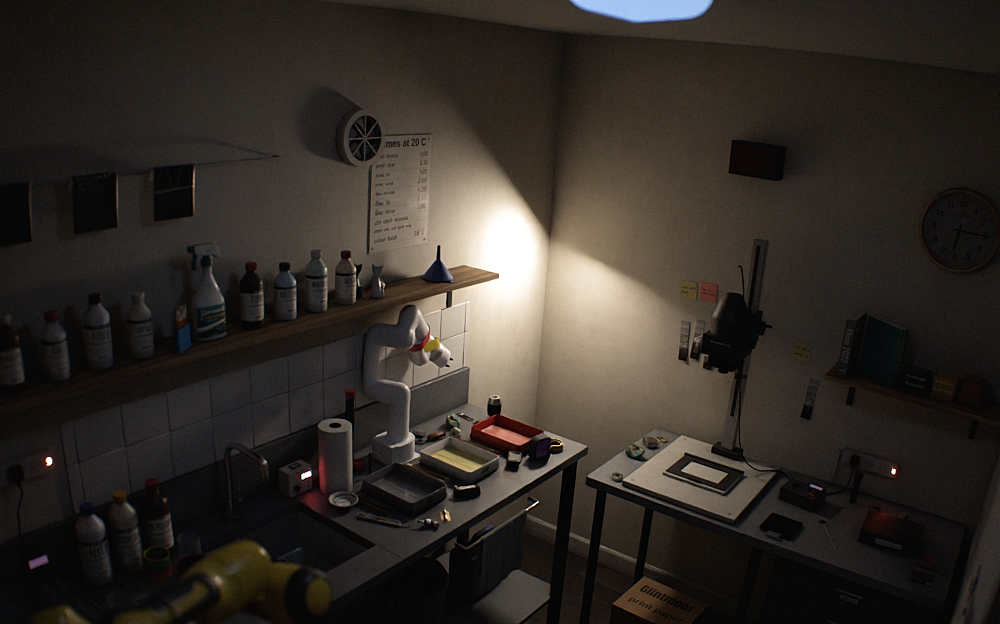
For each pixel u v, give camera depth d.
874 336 2.780
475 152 3.093
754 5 1.653
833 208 2.869
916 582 2.391
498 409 3.205
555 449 2.998
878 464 2.910
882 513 2.737
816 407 3.063
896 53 2.292
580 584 3.682
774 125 2.939
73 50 1.723
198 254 2.072
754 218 3.068
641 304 3.452
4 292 1.725
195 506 2.333
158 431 2.188
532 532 4.076
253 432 2.492
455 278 2.979
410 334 2.754
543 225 3.603
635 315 3.481
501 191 3.289
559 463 2.917
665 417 3.491
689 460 3.139
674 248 3.305
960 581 2.526
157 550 2.078
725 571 3.454
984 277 2.574
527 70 3.239
